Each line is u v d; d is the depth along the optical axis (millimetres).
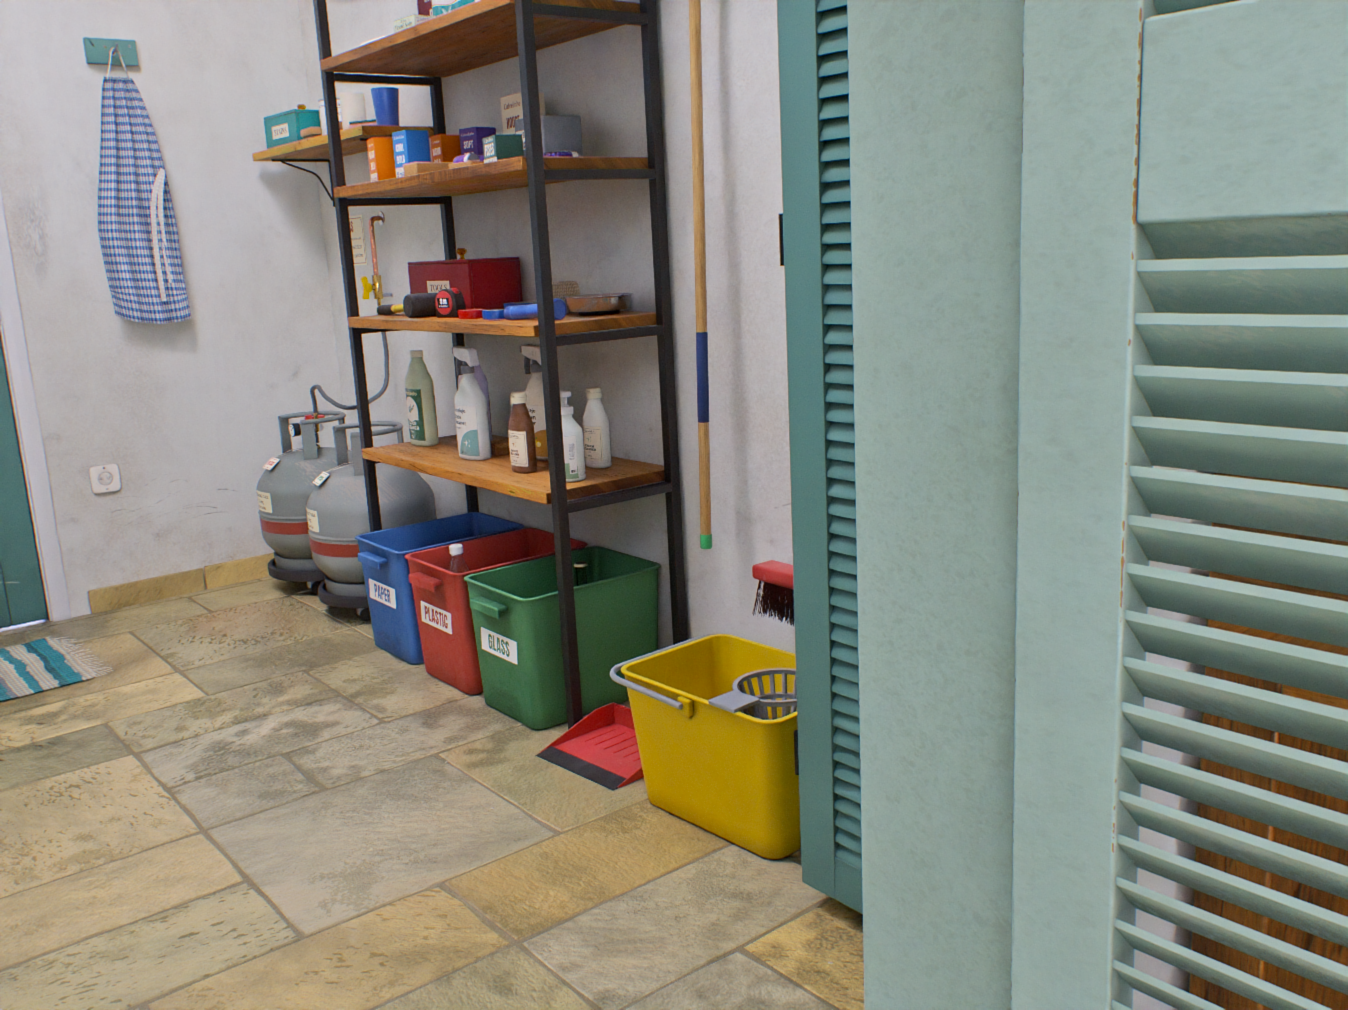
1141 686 741
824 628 1678
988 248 793
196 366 3689
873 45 839
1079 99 682
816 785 1750
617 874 1945
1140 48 652
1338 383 608
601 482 2501
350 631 3289
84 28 3370
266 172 3740
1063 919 793
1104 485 714
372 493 3139
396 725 2612
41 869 2059
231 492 3810
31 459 3426
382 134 3088
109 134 3404
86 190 3430
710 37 2301
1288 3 590
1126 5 652
